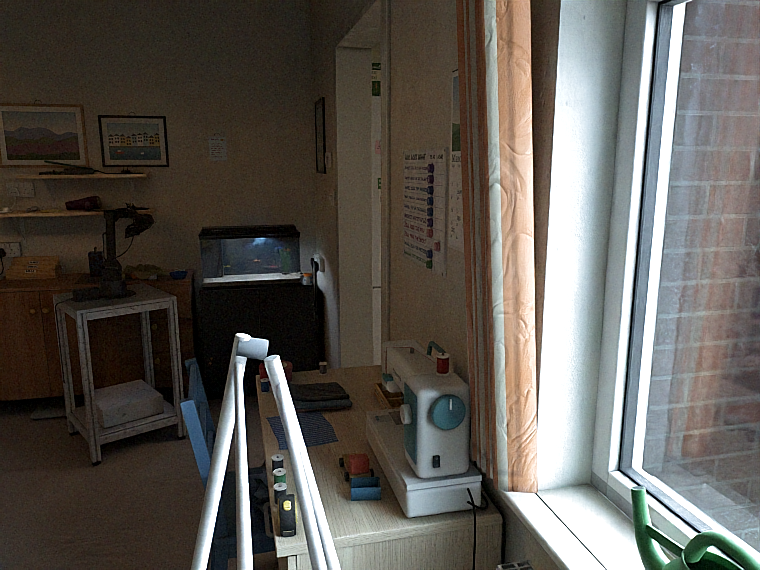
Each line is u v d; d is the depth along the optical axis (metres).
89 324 3.463
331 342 3.662
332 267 3.475
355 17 2.456
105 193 3.744
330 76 3.209
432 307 1.723
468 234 1.137
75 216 3.730
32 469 2.949
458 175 1.458
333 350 3.600
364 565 1.223
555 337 1.113
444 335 1.634
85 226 3.755
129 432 3.066
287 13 3.787
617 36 1.024
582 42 1.012
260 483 1.883
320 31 3.463
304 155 3.984
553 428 1.152
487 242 1.032
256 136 3.889
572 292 1.103
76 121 3.621
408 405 1.245
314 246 4.121
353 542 1.200
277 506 1.294
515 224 1.018
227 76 3.777
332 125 3.226
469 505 1.266
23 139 3.573
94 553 2.309
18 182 3.589
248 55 3.782
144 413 3.177
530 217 1.016
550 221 1.064
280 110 3.892
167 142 3.758
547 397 1.135
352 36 2.694
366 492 1.318
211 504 0.624
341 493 1.350
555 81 1.017
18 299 3.348
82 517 2.545
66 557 2.286
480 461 1.206
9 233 3.662
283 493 1.291
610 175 1.074
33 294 3.361
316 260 3.848
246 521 0.334
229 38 3.736
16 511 2.591
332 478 1.415
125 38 3.602
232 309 3.698
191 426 1.585
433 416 1.186
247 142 3.883
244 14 3.729
